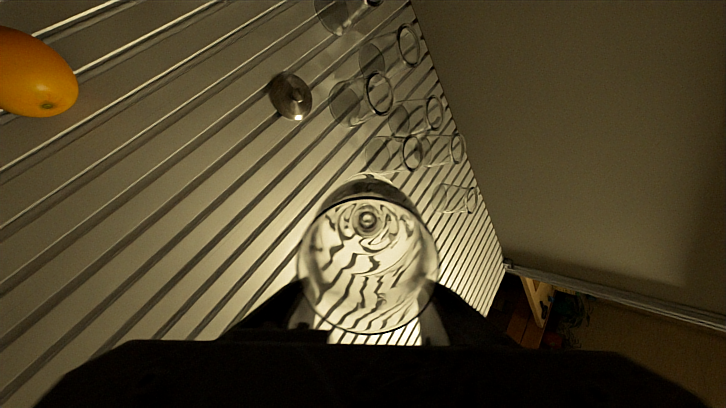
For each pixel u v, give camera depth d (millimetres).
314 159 439
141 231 312
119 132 283
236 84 352
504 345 85
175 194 321
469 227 817
